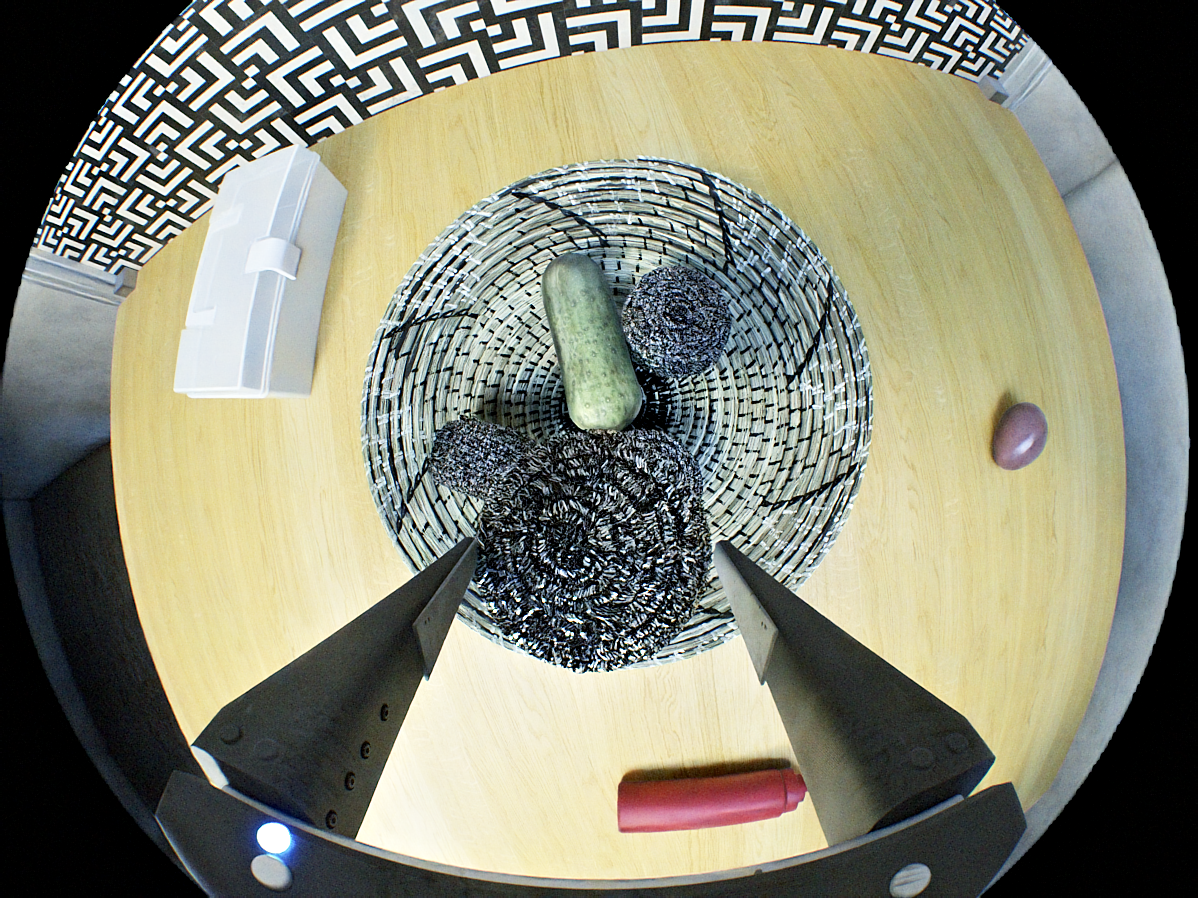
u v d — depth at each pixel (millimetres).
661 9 318
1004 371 336
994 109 333
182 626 407
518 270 364
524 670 368
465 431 292
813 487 317
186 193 360
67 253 251
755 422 350
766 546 324
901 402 347
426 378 359
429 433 359
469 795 369
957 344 342
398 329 331
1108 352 314
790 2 291
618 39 363
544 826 362
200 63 182
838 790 51
